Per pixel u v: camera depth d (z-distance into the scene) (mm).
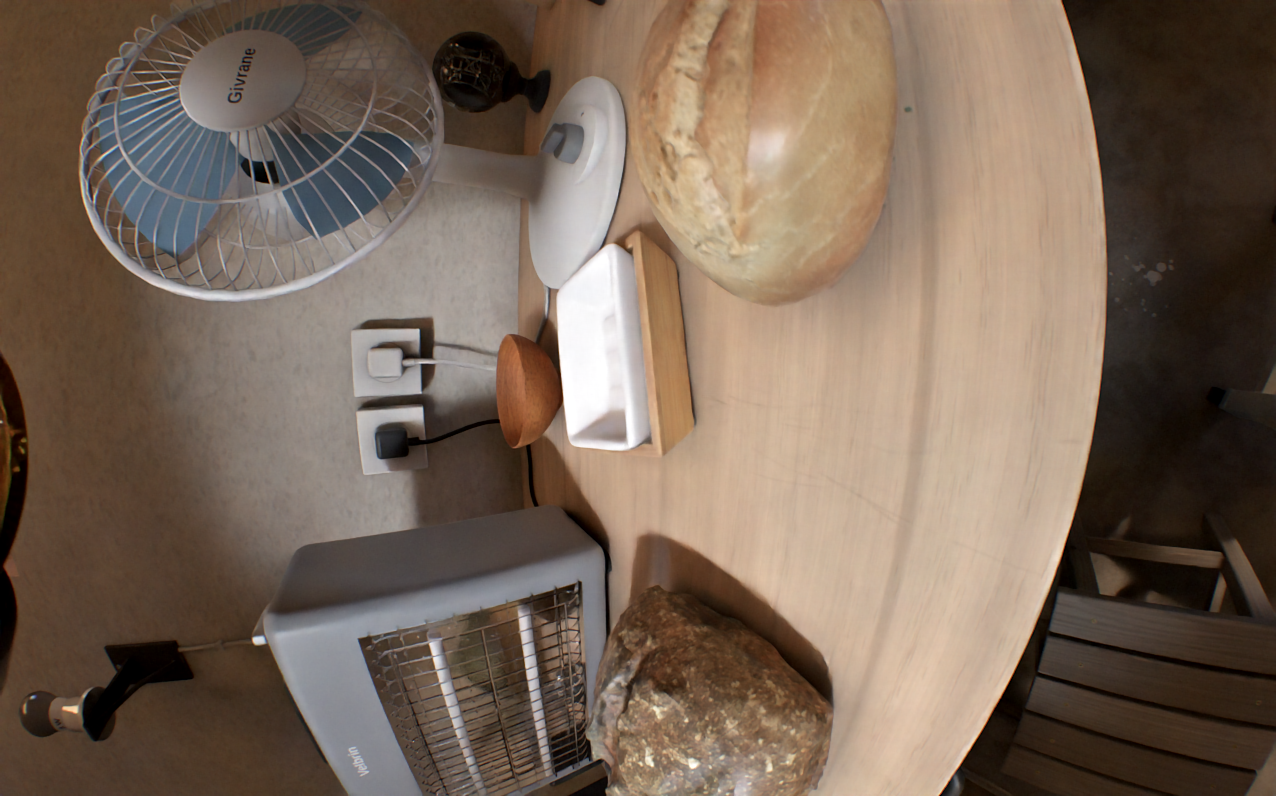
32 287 158
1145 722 170
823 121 77
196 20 203
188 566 303
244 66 124
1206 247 269
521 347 337
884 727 117
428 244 439
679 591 238
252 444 348
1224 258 245
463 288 475
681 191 108
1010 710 396
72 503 209
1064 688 262
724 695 137
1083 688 244
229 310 316
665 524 247
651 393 190
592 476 339
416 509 475
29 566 161
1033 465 83
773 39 71
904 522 119
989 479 94
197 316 294
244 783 319
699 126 90
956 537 102
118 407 246
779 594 169
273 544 369
